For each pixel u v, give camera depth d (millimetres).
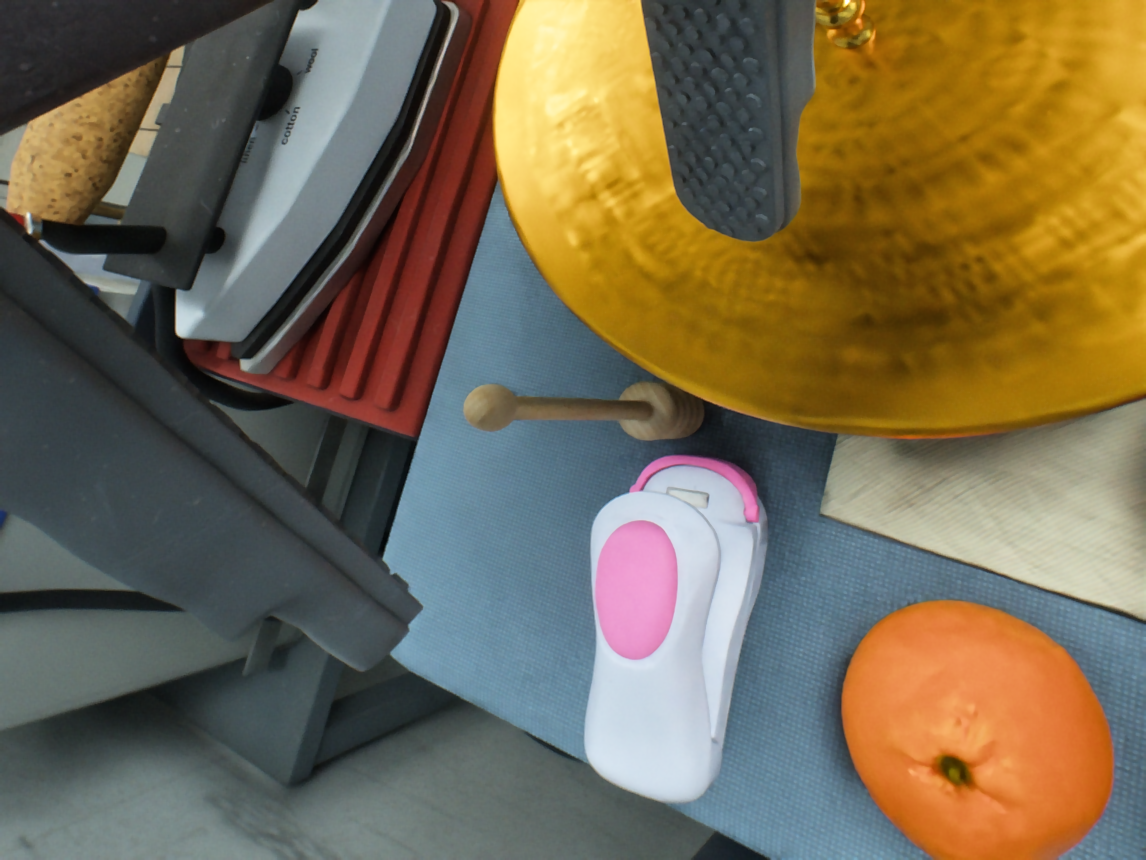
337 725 677
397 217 390
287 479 87
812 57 142
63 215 299
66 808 591
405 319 366
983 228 173
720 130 149
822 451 255
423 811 666
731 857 315
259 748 654
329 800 657
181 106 366
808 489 254
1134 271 158
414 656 296
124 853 560
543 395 306
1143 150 164
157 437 69
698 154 158
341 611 98
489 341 325
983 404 162
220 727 677
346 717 689
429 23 389
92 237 314
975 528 229
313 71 373
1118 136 167
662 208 210
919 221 179
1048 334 161
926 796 176
